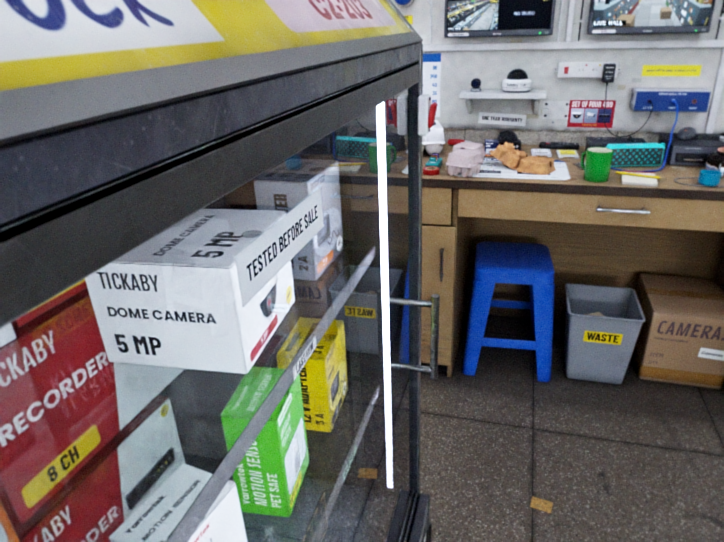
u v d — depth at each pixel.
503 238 2.364
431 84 2.202
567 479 1.622
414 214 0.644
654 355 1.994
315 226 0.331
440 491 1.600
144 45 0.183
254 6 0.276
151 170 0.171
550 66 2.057
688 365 1.972
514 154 1.837
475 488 1.605
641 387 2.007
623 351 1.950
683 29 1.834
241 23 0.253
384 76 0.440
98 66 0.159
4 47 0.136
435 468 1.683
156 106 0.171
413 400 0.763
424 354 2.073
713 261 2.166
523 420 1.868
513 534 1.456
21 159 0.126
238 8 0.260
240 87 0.221
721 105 1.958
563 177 1.734
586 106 2.082
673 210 1.615
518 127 2.183
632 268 2.267
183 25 0.211
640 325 1.884
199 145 0.196
